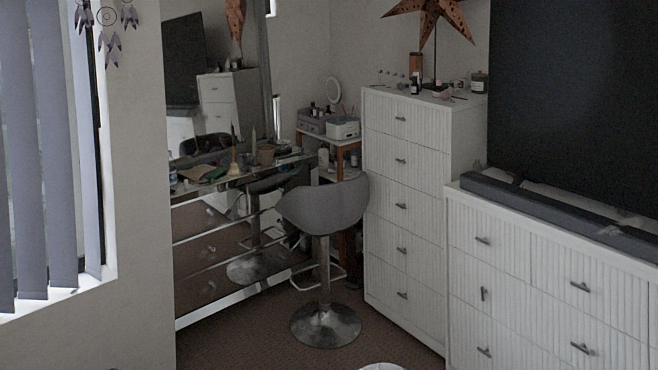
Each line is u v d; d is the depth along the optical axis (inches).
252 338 122.02
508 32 99.42
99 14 94.32
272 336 122.42
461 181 100.43
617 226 82.35
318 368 113.32
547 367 92.37
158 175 103.04
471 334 103.17
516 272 94.17
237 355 117.35
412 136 112.61
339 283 140.48
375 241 125.07
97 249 98.49
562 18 91.82
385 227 121.98
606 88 87.94
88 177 97.73
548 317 90.92
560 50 92.65
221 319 128.39
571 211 86.64
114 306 101.07
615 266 81.31
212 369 113.97
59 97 92.61
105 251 104.95
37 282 94.46
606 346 84.59
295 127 151.45
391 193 119.31
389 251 121.96
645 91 83.96
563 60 92.46
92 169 96.54
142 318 104.53
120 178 98.85
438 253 111.00
